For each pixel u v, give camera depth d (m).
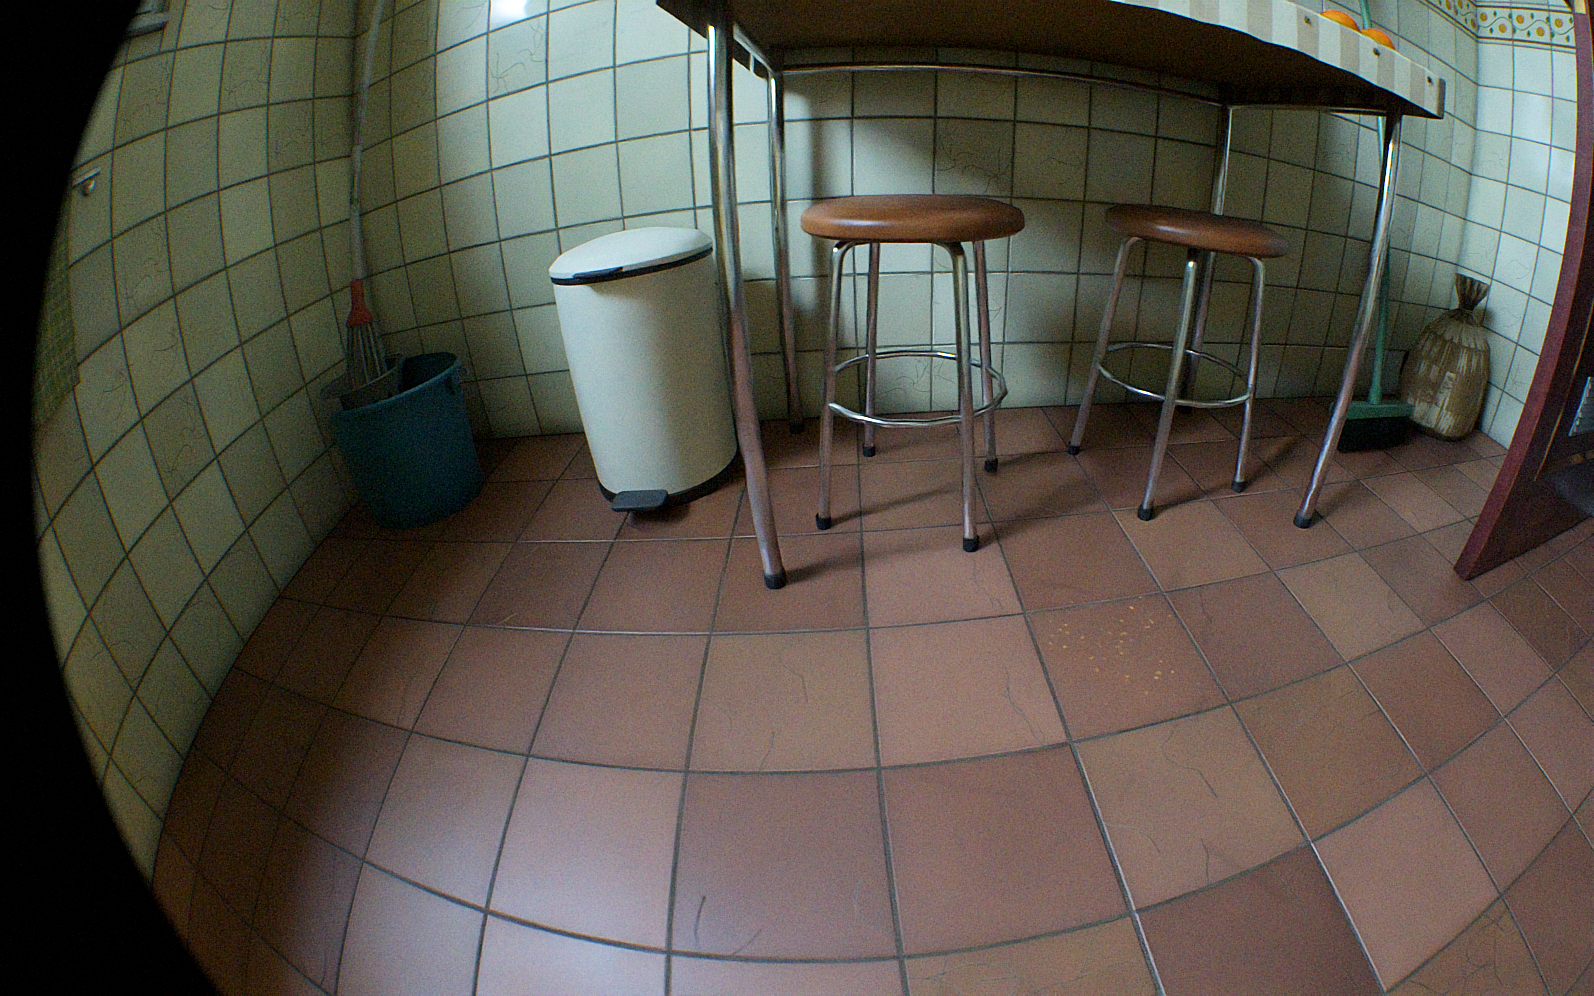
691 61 0.820
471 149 0.783
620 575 0.736
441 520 0.797
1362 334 0.701
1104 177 1.043
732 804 0.458
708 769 0.490
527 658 0.575
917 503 0.929
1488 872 0.284
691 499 0.907
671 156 0.898
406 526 0.756
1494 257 1.105
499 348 0.990
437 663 0.528
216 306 0.359
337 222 0.682
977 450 1.087
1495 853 0.299
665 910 0.346
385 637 0.536
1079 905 0.379
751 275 1.034
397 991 0.147
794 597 0.728
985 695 0.599
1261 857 0.395
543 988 0.237
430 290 0.890
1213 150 1.037
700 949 0.320
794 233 1.011
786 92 0.883
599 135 0.846
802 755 0.519
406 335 0.915
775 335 1.098
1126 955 0.331
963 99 0.937
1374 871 0.345
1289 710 0.549
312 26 0.387
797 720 0.558
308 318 0.635
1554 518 0.720
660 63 0.808
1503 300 1.101
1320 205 1.122
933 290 1.108
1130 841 0.433
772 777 0.492
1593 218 0.398
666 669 0.599
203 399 0.345
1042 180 1.032
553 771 0.447
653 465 0.850
